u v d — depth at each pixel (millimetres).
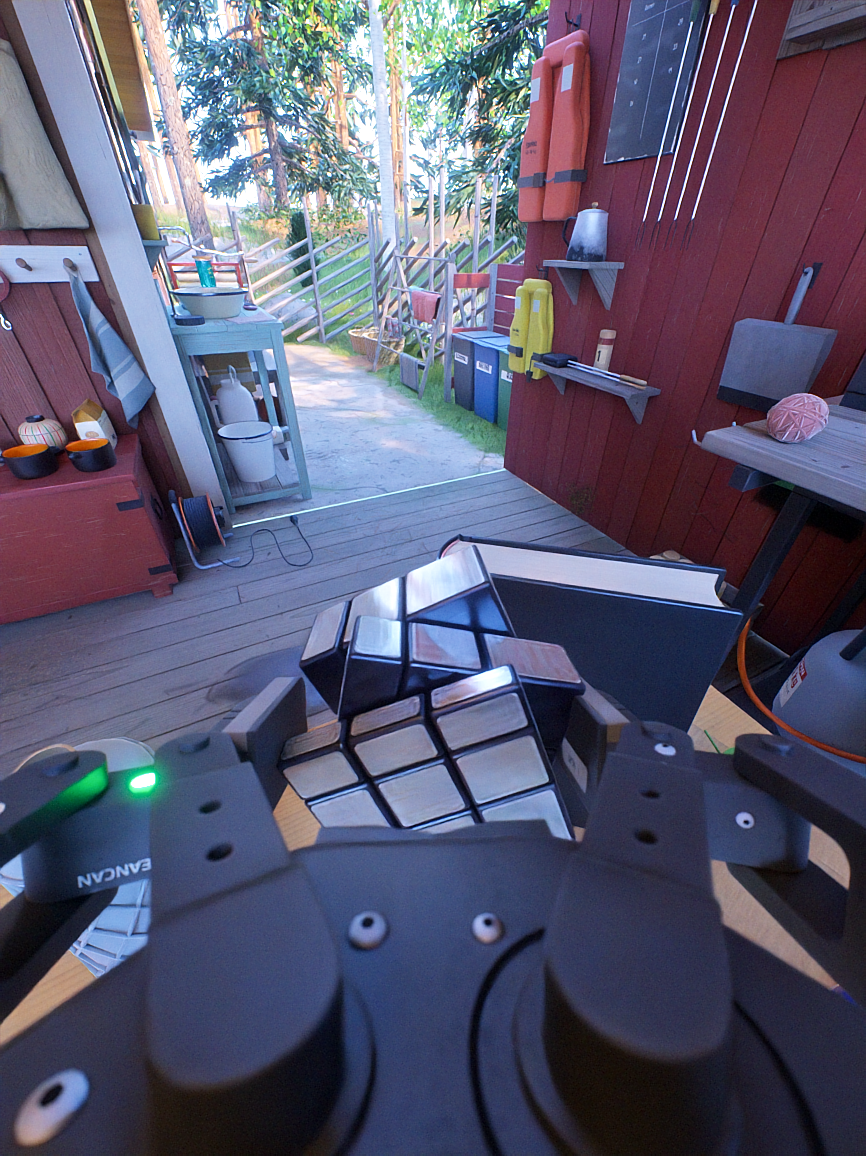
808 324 1168
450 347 3491
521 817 109
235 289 1991
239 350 1824
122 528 1474
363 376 4421
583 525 2128
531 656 111
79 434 1454
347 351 5413
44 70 1163
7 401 1500
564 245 1797
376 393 3931
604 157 1544
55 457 1392
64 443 1480
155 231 1635
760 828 74
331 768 97
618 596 208
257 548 1937
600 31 1439
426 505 2268
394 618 117
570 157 1575
